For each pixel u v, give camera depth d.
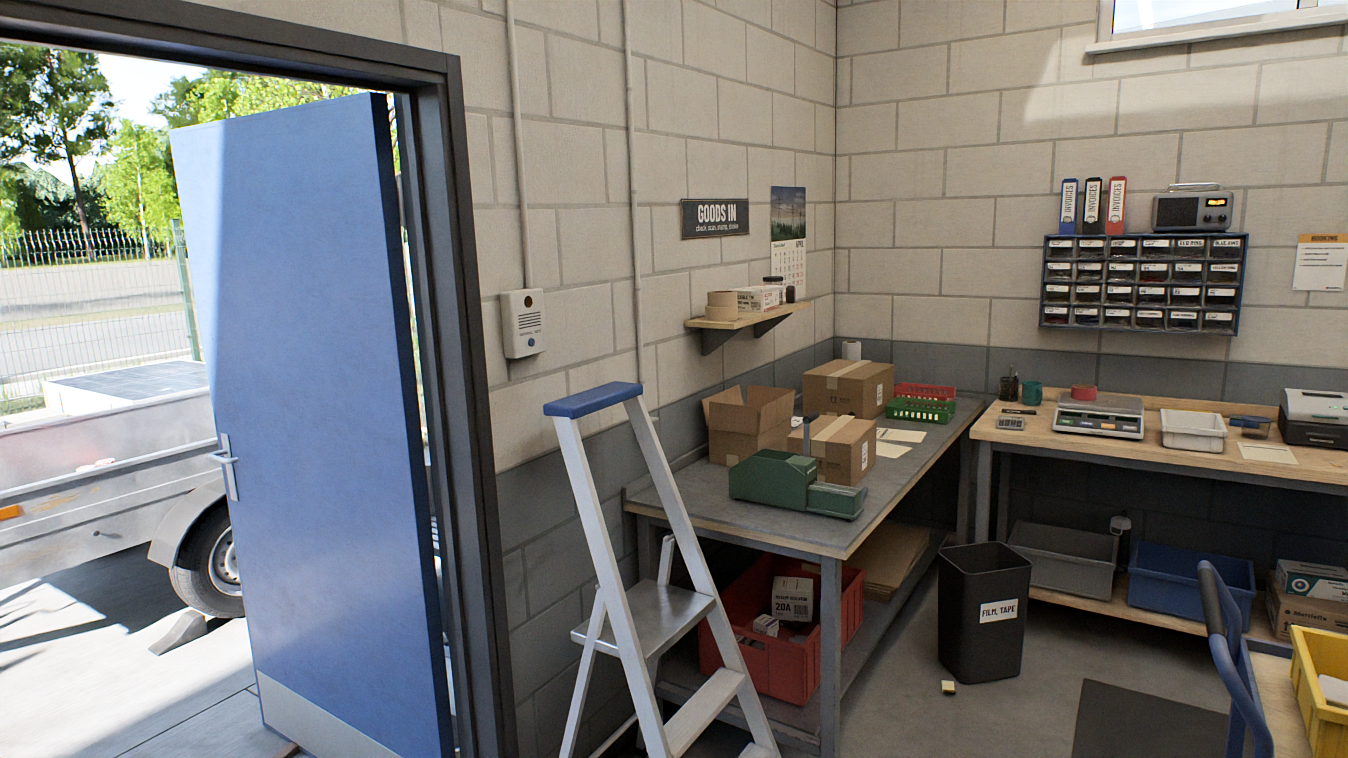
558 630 2.215
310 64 1.453
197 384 6.389
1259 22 2.820
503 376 1.947
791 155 3.295
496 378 1.926
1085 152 3.148
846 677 2.553
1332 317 2.823
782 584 2.866
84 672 3.106
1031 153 3.256
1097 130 3.112
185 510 3.296
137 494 3.223
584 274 2.188
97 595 3.760
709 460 2.744
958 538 3.629
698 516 2.277
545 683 2.188
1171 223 2.932
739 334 3.019
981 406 3.471
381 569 2.089
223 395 2.435
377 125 1.767
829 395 3.216
